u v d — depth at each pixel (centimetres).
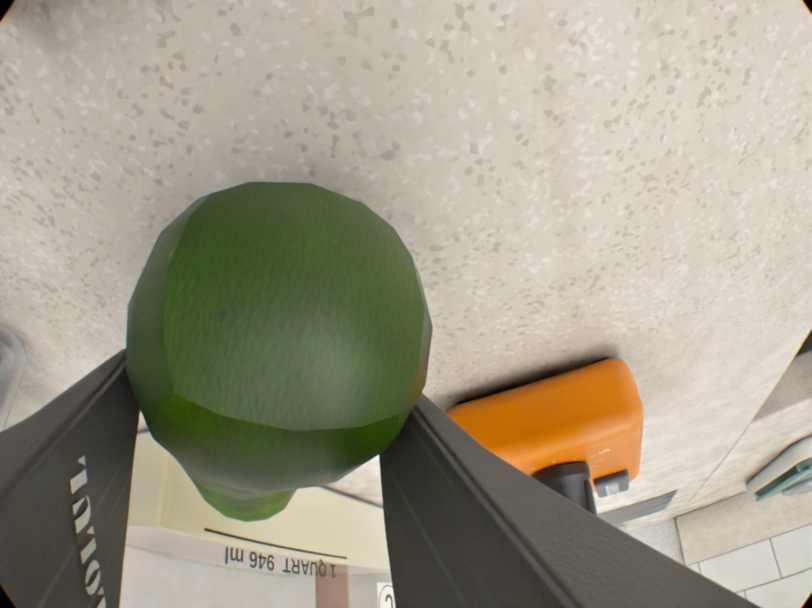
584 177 8.8
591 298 12.2
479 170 8.6
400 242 6.0
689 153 8.2
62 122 6.5
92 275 9.9
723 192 9.1
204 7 5.5
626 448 14.4
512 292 11.7
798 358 26.8
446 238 10.0
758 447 34.4
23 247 8.8
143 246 9.4
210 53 6.2
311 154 8.0
